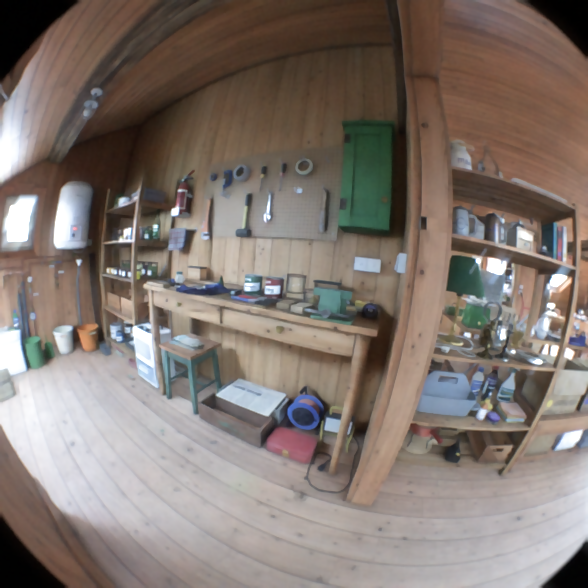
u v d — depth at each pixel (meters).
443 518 0.608
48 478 0.334
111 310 1.791
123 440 0.907
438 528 0.557
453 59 0.863
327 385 1.459
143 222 2.029
